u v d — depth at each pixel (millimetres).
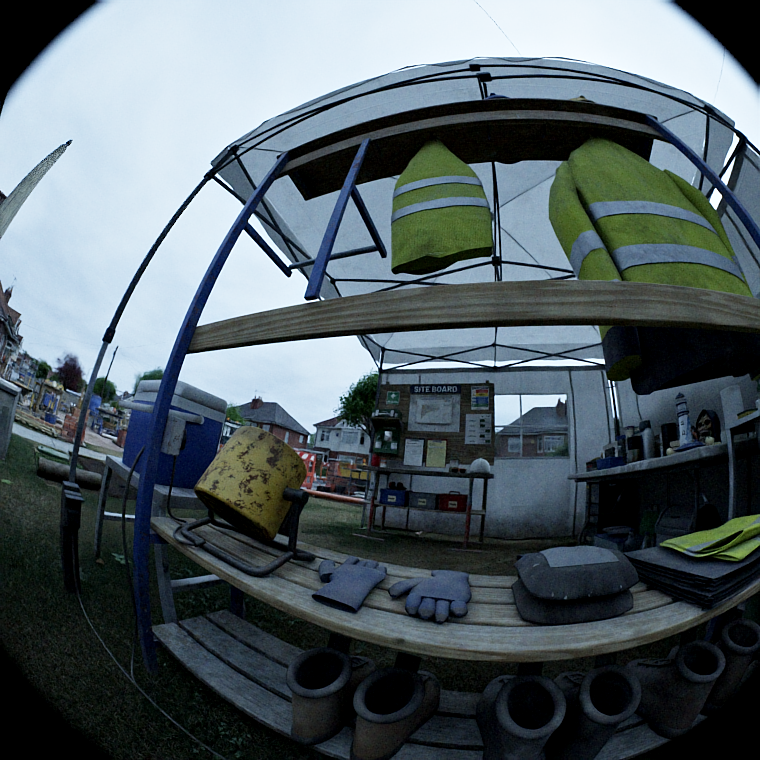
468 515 2275
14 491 497
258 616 753
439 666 586
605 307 296
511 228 2233
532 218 1989
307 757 169
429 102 1017
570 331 2901
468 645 224
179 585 496
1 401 671
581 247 428
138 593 333
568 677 250
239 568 364
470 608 330
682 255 303
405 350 3761
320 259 485
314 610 294
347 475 9939
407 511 2962
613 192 413
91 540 694
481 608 327
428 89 931
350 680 294
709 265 274
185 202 1015
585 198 451
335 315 435
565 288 325
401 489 2705
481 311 355
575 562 293
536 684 212
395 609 330
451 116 632
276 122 1122
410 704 213
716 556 160
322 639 705
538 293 337
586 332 2850
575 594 250
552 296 328
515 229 2215
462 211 504
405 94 978
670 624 127
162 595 445
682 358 273
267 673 354
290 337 453
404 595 384
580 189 460
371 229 719
